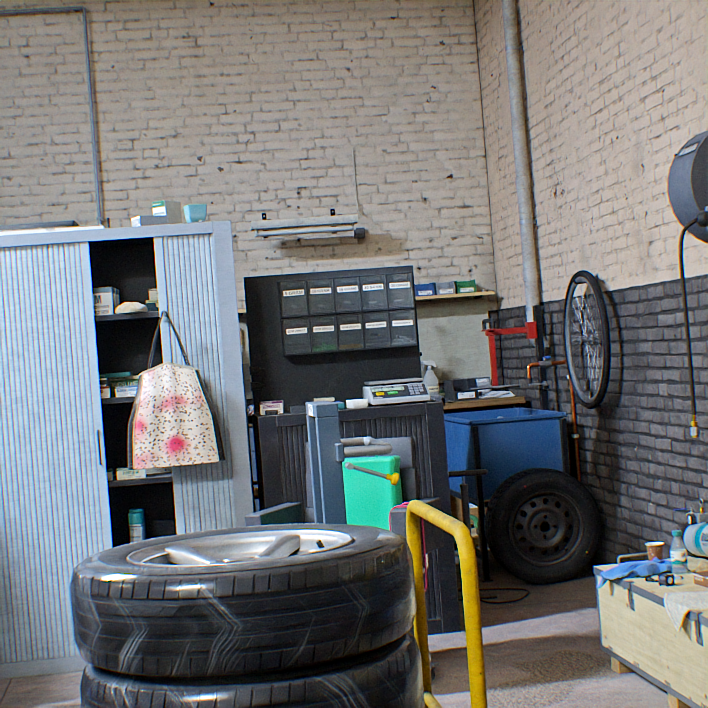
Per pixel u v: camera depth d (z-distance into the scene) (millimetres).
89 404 5934
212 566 2350
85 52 8825
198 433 5817
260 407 6229
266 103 9040
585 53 7006
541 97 7840
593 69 6905
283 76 9058
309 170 9075
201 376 5999
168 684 2351
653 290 6314
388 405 6161
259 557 2666
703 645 4261
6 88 8820
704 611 4307
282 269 9049
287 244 9051
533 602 6680
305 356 6455
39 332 5908
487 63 9004
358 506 5288
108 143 8903
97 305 6028
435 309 9160
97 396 5935
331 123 9096
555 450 7469
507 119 8610
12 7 8828
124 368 6354
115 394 6225
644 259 6399
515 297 8773
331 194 9094
